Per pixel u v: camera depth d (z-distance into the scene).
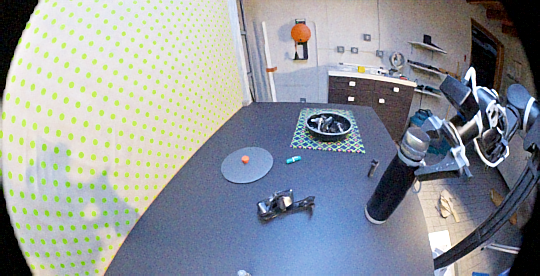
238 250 0.297
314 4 1.288
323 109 0.846
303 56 1.726
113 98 0.271
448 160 0.128
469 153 1.100
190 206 0.408
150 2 0.269
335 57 1.610
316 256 0.266
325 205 0.372
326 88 1.884
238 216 0.375
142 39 0.308
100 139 0.246
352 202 0.362
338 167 0.476
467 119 0.092
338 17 1.299
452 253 0.180
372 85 1.292
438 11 0.603
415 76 1.299
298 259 0.267
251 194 0.433
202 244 0.308
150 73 0.379
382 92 1.287
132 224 0.326
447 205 0.730
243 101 1.011
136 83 0.337
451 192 0.845
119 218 0.284
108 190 0.264
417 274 0.148
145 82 0.369
